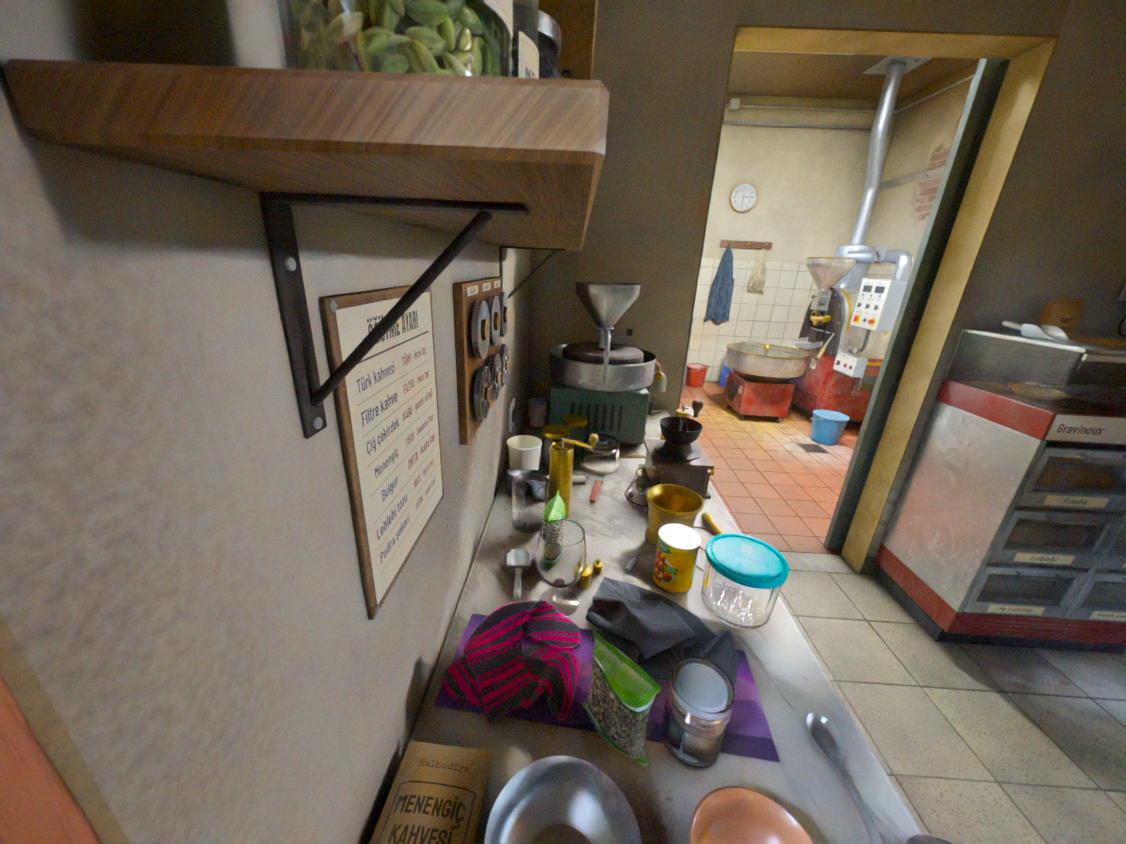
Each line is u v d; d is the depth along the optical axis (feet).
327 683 1.115
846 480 6.934
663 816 1.535
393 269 1.375
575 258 5.291
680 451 3.685
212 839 0.760
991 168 4.966
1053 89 4.500
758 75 13.014
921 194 13.295
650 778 1.647
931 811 3.812
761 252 16.075
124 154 0.505
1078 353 5.404
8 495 0.455
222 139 0.443
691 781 1.644
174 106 0.432
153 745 0.637
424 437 1.698
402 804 1.425
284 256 0.843
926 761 4.206
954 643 5.593
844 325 12.046
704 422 13.237
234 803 0.808
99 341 0.534
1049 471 4.770
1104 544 4.809
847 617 5.935
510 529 3.130
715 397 15.886
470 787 1.489
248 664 0.825
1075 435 4.380
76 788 0.534
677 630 2.153
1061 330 4.596
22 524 0.468
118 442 0.564
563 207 0.800
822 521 8.220
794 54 11.667
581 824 1.483
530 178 0.535
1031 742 4.428
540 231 1.464
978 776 4.099
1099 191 4.811
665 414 5.736
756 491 9.226
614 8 4.409
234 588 0.778
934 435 5.706
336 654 1.152
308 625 1.016
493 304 2.505
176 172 0.623
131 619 0.594
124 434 0.571
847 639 5.576
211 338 0.699
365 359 1.180
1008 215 4.932
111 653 0.570
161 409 0.620
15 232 0.449
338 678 1.170
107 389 0.547
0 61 0.430
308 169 0.544
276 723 0.918
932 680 5.061
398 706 1.634
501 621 2.225
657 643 2.086
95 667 0.551
